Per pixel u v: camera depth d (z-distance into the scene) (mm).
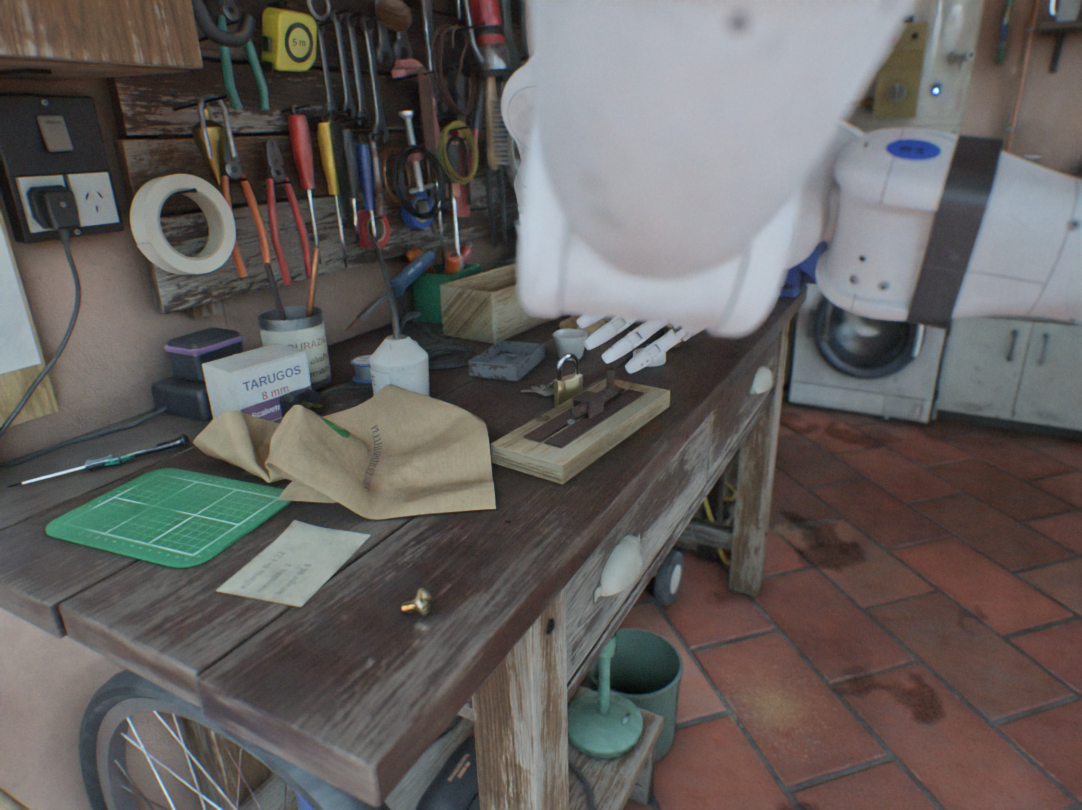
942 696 1423
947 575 1800
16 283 729
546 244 237
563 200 221
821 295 2690
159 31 604
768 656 1537
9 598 559
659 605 1710
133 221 776
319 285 1115
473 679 475
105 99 796
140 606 526
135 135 800
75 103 750
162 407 864
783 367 1565
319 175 1039
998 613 1659
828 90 159
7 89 714
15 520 644
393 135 1163
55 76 686
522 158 582
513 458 719
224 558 583
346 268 1116
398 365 855
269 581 552
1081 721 1359
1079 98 2655
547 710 674
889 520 2051
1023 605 1685
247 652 478
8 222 732
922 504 2132
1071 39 2612
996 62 2715
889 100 2401
